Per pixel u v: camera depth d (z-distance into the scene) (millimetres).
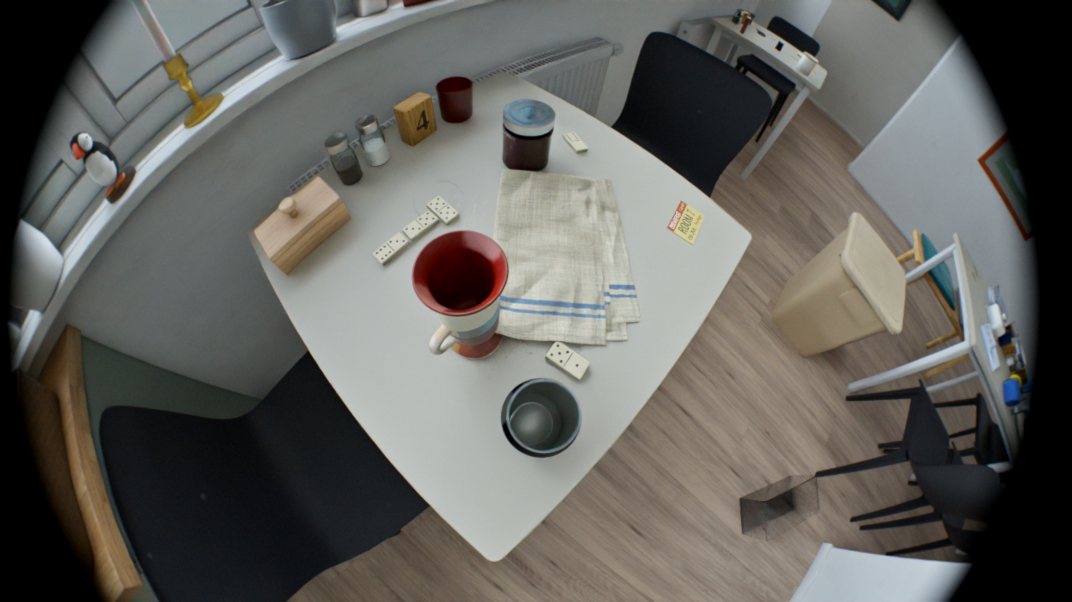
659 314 411
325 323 379
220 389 698
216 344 623
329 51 375
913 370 770
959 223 1158
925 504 536
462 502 312
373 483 574
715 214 490
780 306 1217
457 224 446
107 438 216
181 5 204
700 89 743
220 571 261
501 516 309
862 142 2203
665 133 907
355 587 781
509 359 378
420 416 346
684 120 841
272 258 360
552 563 875
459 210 456
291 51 337
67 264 194
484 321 282
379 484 574
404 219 445
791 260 1418
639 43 1082
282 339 837
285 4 262
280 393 620
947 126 904
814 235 1521
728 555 876
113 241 278
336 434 608
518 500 317
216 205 440
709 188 900
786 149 1859
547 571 863
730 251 462
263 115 409
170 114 304
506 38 678
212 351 622
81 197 218
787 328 1208
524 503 316
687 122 838
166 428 344
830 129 2222
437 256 265
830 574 700
